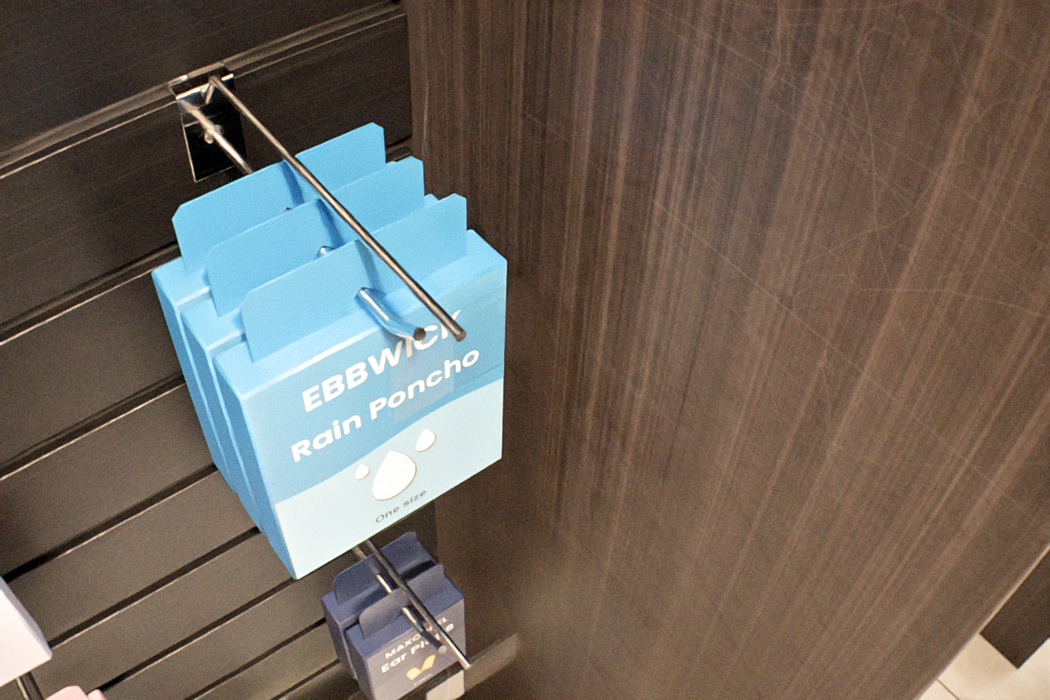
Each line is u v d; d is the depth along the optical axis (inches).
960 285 9.82
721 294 13.26
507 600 26.47
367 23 16.45
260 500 14.59
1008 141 8.58
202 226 13.34
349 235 13.79
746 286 12.76
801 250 11.62
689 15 11.36
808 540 14.02
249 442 13.03
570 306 16.70
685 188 12.89
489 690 32.65
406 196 14.04
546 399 19.01
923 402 10.98
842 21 9.58
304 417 13.19
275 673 28.04
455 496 25.99
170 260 16.73
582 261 15.77
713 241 12.90
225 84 14.18
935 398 10.79
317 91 16.55
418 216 12.87
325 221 13.33
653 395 15.80
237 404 12.49
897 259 10.41
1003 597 11.09
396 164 13.53
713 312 13.58
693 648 18.63
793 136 10.90
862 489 12.54
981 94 8.60
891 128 9.70
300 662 28.57
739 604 16.45
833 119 10.30
